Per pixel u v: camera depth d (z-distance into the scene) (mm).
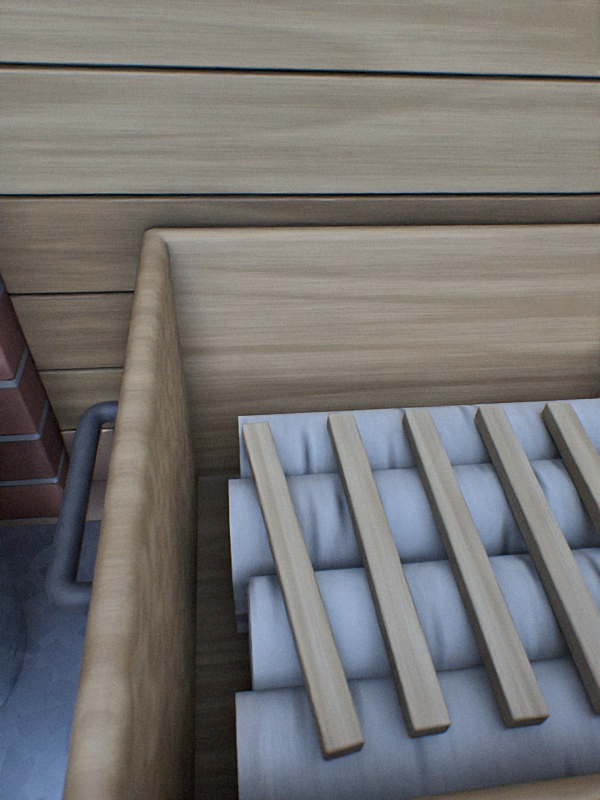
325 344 554
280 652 356
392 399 624
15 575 626
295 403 610
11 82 392
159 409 363
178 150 438
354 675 362
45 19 369
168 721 338
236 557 414
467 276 516
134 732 237
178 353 510
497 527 438
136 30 379
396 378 601
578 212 520
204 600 579
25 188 445
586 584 373
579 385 644
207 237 461
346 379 593
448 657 368
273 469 428
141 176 449
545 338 584
